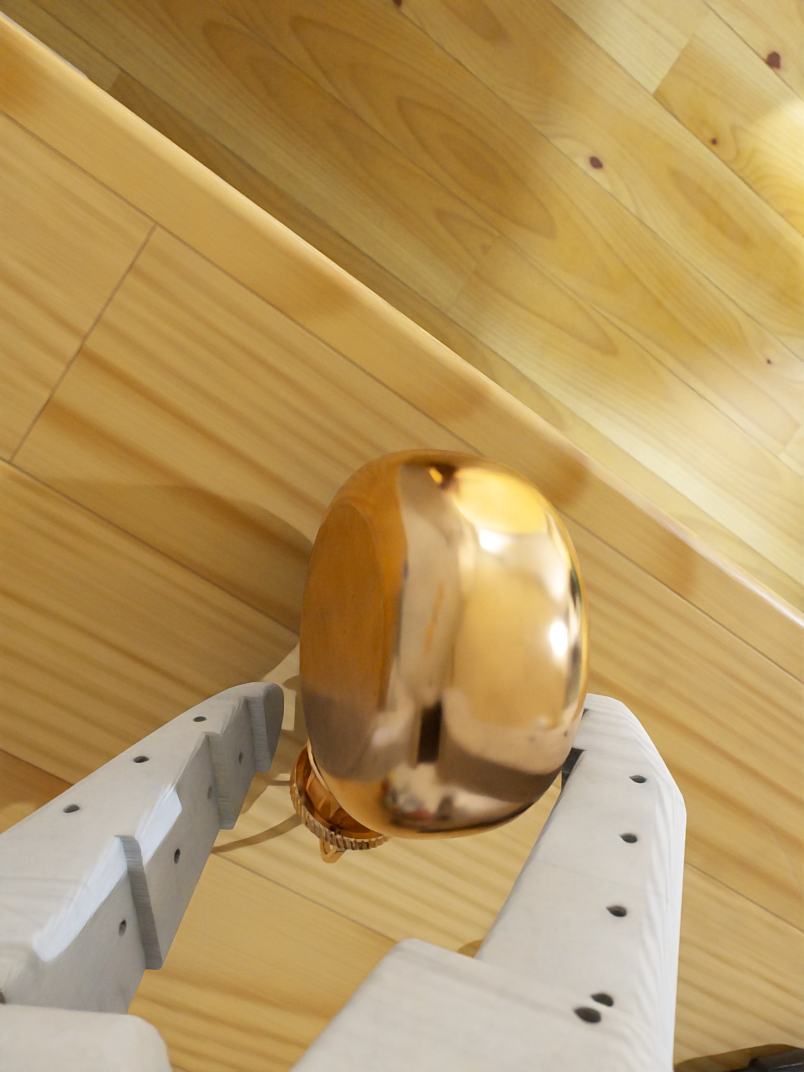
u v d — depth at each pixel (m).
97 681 0.125
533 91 0.919
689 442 1.053
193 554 0.123
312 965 0.144
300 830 0.137
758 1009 0.164
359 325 0.119
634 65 0.931
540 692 0.081
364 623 0.088
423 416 0.124
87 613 0.122
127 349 0.114
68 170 0.108
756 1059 0.163
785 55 0.956
